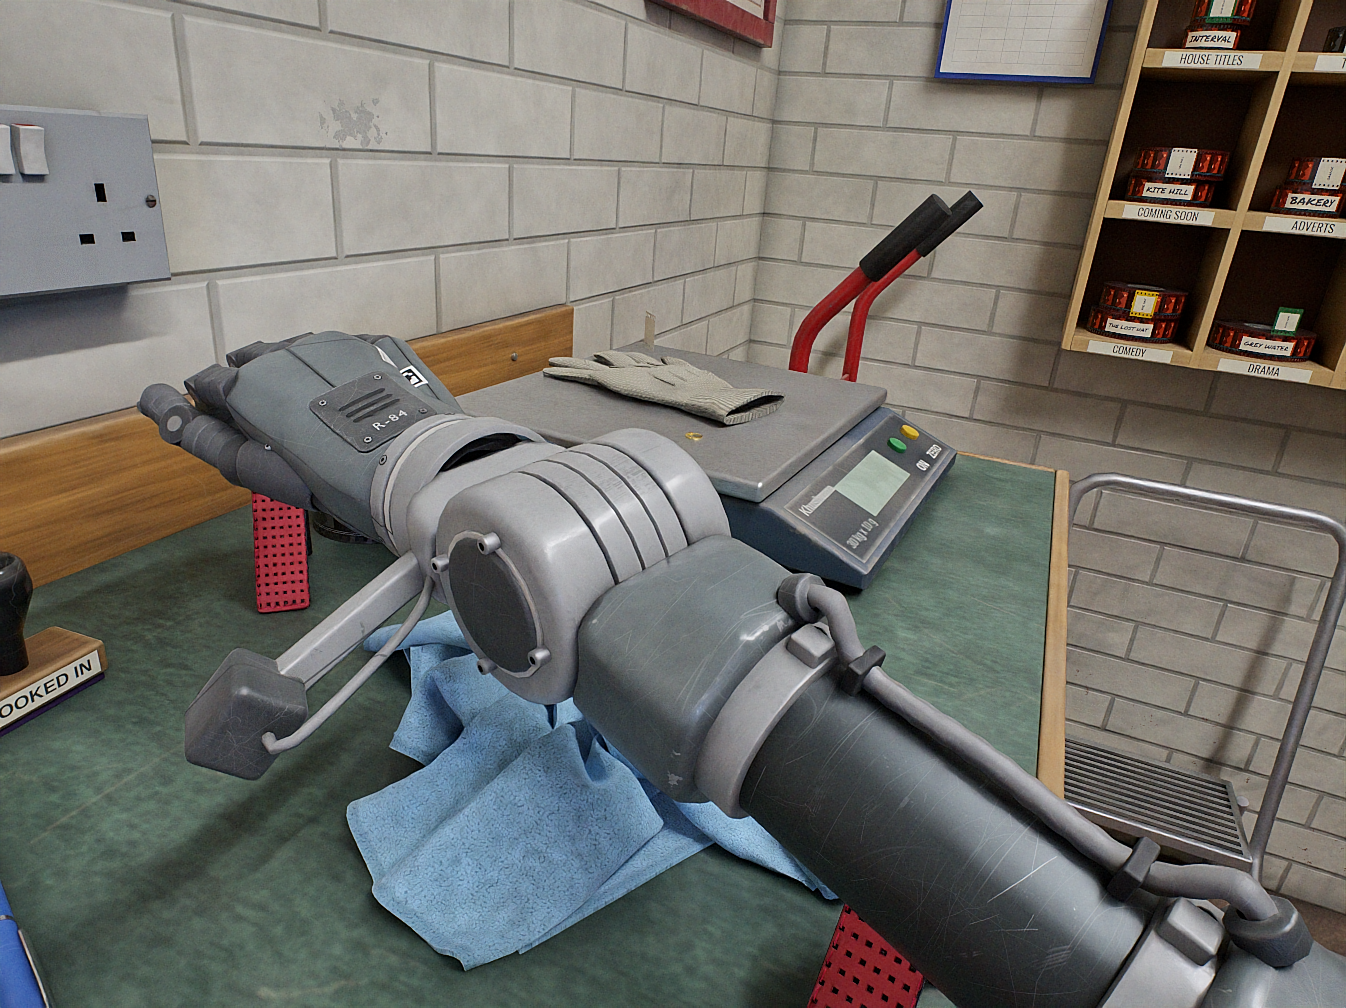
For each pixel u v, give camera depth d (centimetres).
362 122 62.5
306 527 50.8
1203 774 144.2
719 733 20.5
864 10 133.4
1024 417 142.9
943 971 17.9
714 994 26.8
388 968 26.9
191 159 51.1
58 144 41.1
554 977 27.0
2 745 34.9
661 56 102.7
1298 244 120.0
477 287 79.5
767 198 148.9
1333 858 145.1
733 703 20.5
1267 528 133.4
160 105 48.7
